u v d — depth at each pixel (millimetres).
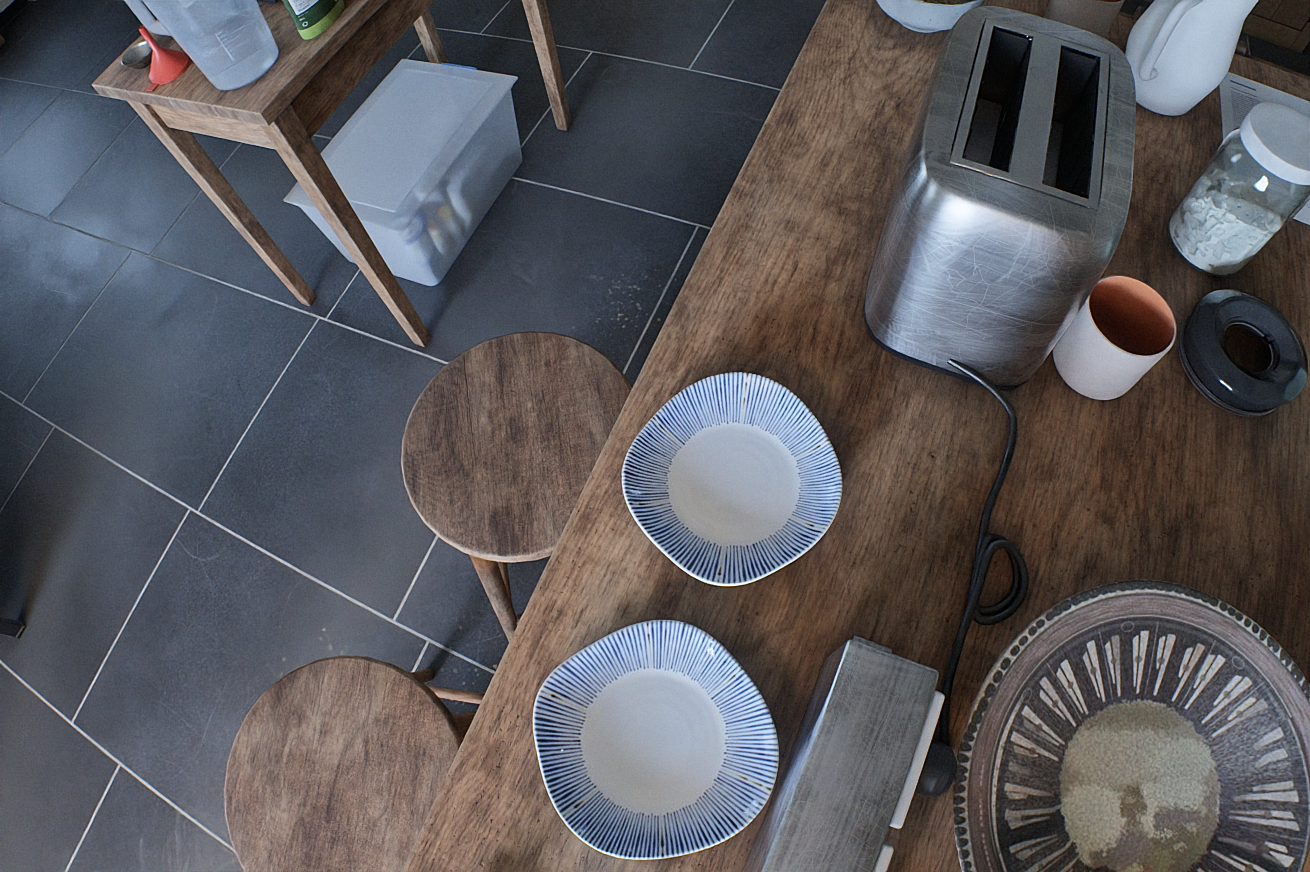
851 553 530
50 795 1335
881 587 517
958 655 479
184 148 1291
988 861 397
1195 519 513
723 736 474
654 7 2262
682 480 556
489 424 921
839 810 369
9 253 2095
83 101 2434
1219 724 425
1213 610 441
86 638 1490
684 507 546
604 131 2010
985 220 428
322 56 1067
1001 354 522
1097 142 438
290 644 1457
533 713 474
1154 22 631
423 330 1710
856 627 507
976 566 505
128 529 1604
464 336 1747
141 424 1731
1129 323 557
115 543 1590
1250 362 565
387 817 728
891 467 555
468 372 954
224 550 1560
